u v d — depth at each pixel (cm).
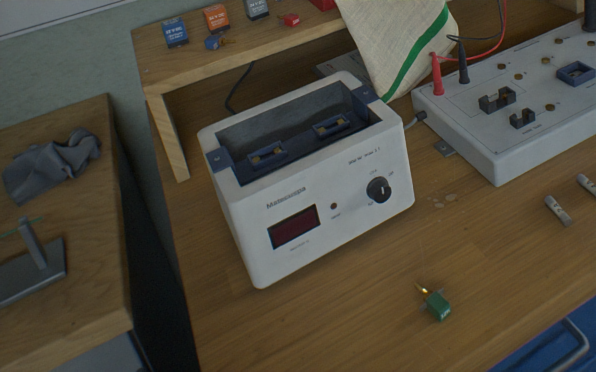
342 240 60.4
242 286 58.9
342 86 70.3
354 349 50.7
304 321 54.0
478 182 67.7
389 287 56.1
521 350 58.7
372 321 53.0
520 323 50.8
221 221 68.2
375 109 63.0
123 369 58.0
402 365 48.7
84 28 91.3
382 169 60.5
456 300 53.7
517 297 53.0
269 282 57.0
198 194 73.4
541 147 67.9
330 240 59.6
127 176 93.2
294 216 56.2
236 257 62.6
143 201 102.8
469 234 60.7
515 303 52.5
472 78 81.8
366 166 59.3
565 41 87.6
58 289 57.1
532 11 107.9
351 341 51.4
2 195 73.0
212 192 73.4
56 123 88.0
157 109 71.8
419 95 79.8
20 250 63.1
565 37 88.8
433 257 58.6
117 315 53.7
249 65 104.9
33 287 57.0
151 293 78.0
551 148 68.8
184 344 93.2
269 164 60.6
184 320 103.6
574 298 53.8
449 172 70.1
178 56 75.7
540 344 60.1
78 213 67.5
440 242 60.3
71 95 93.4
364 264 59.1
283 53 107.4
